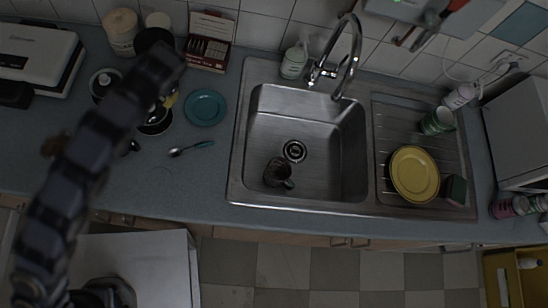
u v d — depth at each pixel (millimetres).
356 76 1056
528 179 878
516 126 948
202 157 841
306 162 1084
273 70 991
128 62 901
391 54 988
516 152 937
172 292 783
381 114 1019
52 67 728
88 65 870
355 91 1027
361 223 862
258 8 852
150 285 777
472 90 966
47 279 329
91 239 786
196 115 877
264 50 1017
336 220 851
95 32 917
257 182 1022
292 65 916
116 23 796
